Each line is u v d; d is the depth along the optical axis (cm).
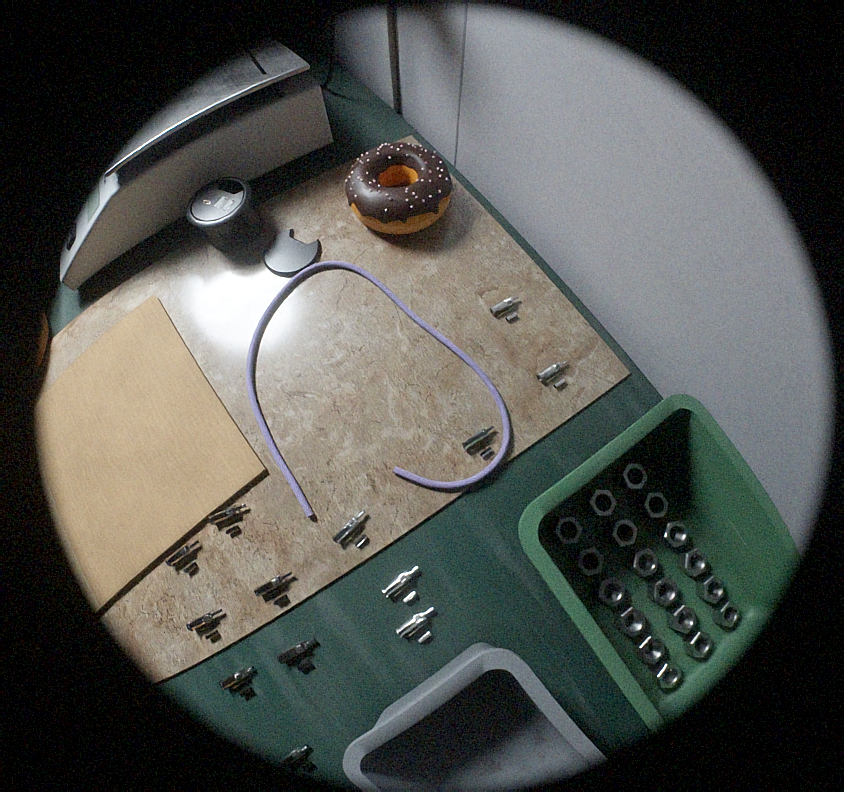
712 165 16.4
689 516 25.7
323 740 21.1
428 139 39.1
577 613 17.9
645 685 22.1
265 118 29.5
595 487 26.4
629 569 24.6
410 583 24.6
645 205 21.8
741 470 20.3
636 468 25.9
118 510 24.8
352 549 25.0
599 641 17.5
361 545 25.1
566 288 32.0
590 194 25.2
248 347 29.5
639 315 27.8
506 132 28.5
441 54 28.4
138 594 23.4
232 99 26.5
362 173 30.3
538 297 31.4
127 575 23.4
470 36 24.2
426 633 23.3
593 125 21.3
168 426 27.0
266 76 27.0
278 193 35.1
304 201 34.5
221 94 26.4
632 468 26.2
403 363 29.3
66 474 25.4
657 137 18.2
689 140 16.6
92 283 31.9
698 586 23.9
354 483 26.4
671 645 22.9
